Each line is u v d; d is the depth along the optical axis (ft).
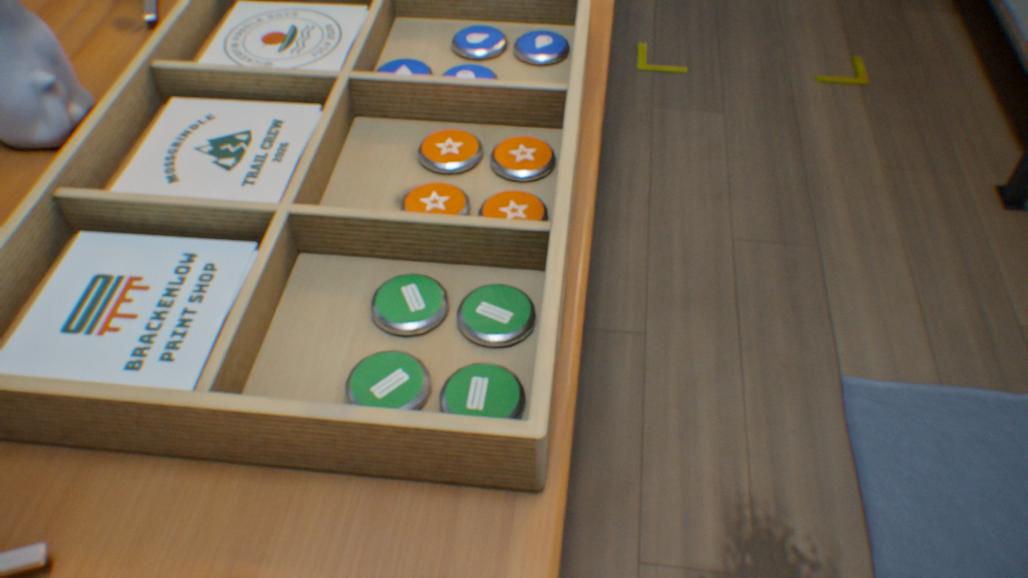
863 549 4.322
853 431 4.803
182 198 1.131
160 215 1.145
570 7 1.550
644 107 7.023
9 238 1.062
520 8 1.563
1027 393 4.986
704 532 4.394
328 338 1.061
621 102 7.076
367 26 1.436
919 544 4.328
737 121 6.877
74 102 1.404
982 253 5.799
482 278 1.131
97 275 1.096
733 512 4.471
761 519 4.442
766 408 4.928
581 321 1.112
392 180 1.275
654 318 5.416
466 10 1.578
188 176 1.234
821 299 5.518
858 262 5.750
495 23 1.589
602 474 4.636
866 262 5.749
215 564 0.877
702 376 5.093
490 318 1.059
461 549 0.886
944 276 5.652
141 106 1.346
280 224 1.093
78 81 1.503
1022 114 6.910
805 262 5.754
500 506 0.920
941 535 4.361
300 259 1.159
